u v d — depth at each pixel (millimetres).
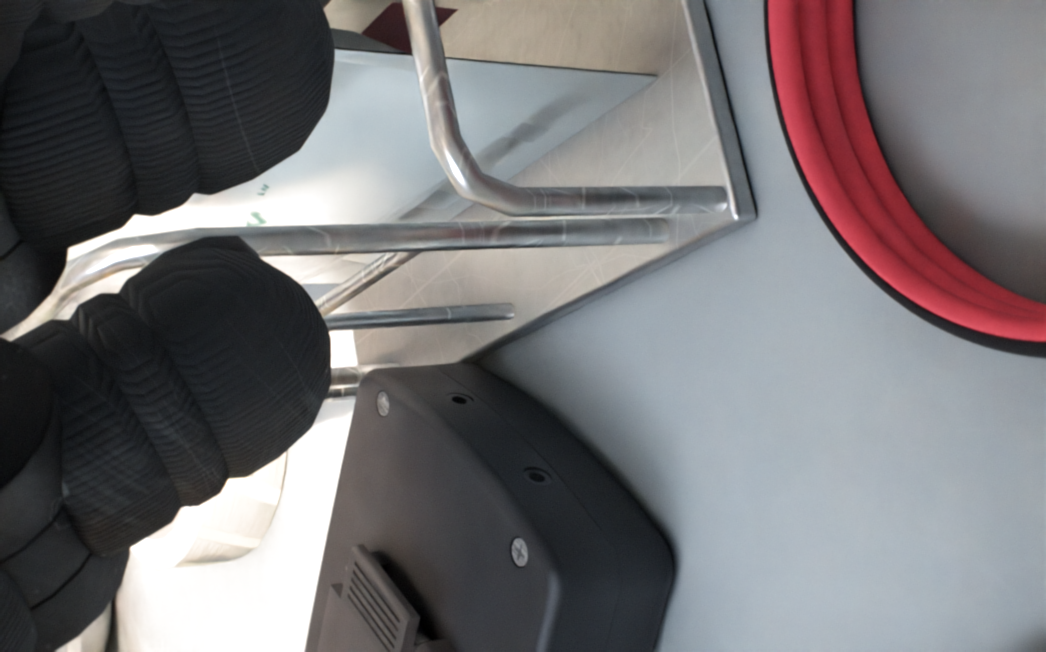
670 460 214
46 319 182
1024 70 159
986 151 164
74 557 83
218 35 75
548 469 219
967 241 167
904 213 171
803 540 192
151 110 73
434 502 227
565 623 204
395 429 237
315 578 320
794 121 172
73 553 83
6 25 59
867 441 182
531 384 244
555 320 238
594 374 229
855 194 170
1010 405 163
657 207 189
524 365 246
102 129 73
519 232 192
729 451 203
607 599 206
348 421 303
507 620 211
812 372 189
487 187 175
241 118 76
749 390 199
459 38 251
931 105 170
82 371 82
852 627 185
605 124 217
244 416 85
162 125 74
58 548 82
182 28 74
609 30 215
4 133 71
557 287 230
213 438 85
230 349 84
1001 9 162
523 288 238
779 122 174
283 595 335
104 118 73
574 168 224
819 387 188
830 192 168
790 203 191
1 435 79
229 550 343
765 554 198
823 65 176
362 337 287
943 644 173
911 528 176
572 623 204
